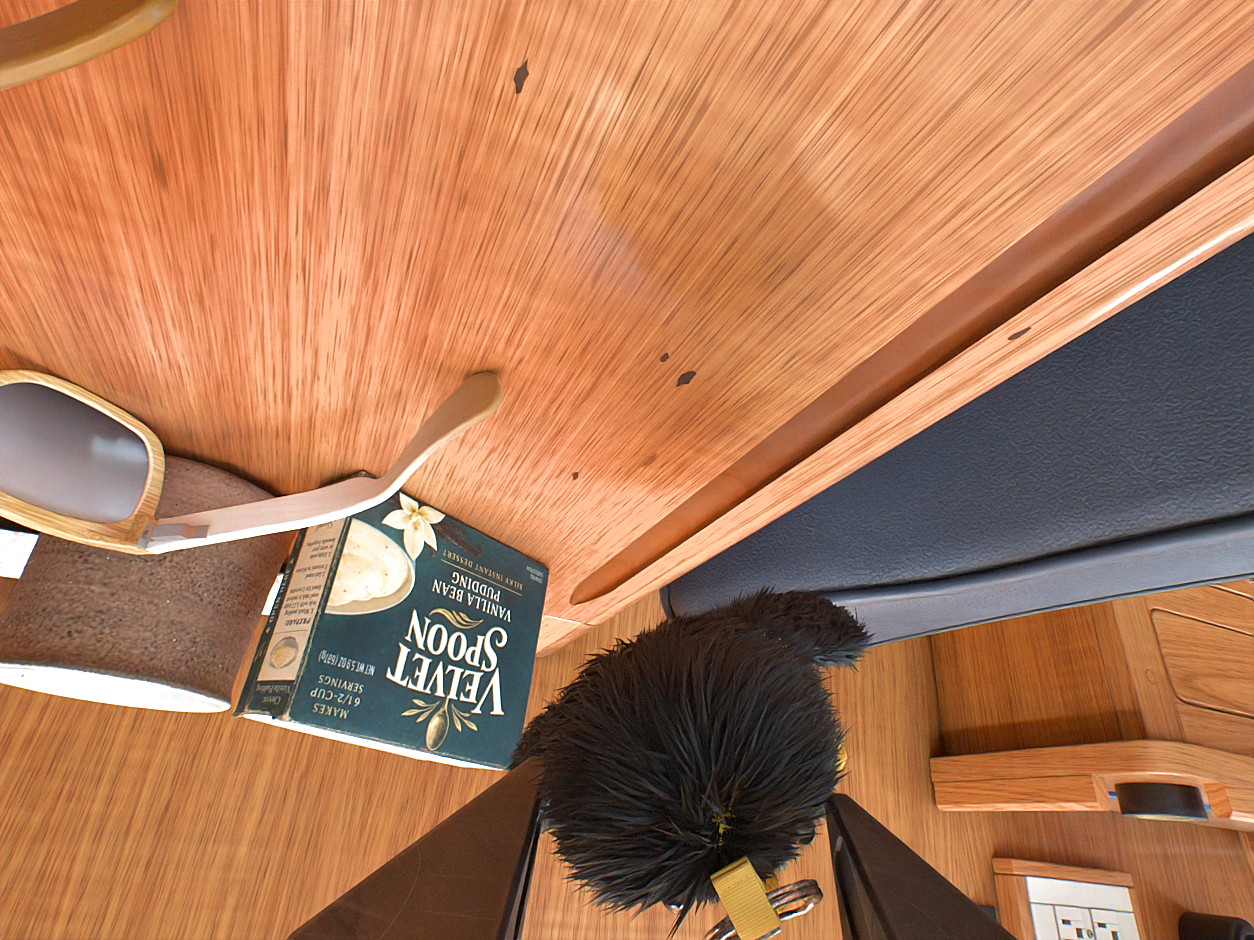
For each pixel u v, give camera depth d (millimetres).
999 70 115
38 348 210
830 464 232
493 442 237
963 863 574
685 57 117
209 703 281
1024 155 128
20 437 212
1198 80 114
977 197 137
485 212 150
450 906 95
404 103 129
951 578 301
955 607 311
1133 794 483
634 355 190
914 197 138
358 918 92
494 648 297
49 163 148
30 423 215
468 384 201
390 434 238
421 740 260
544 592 330
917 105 121
